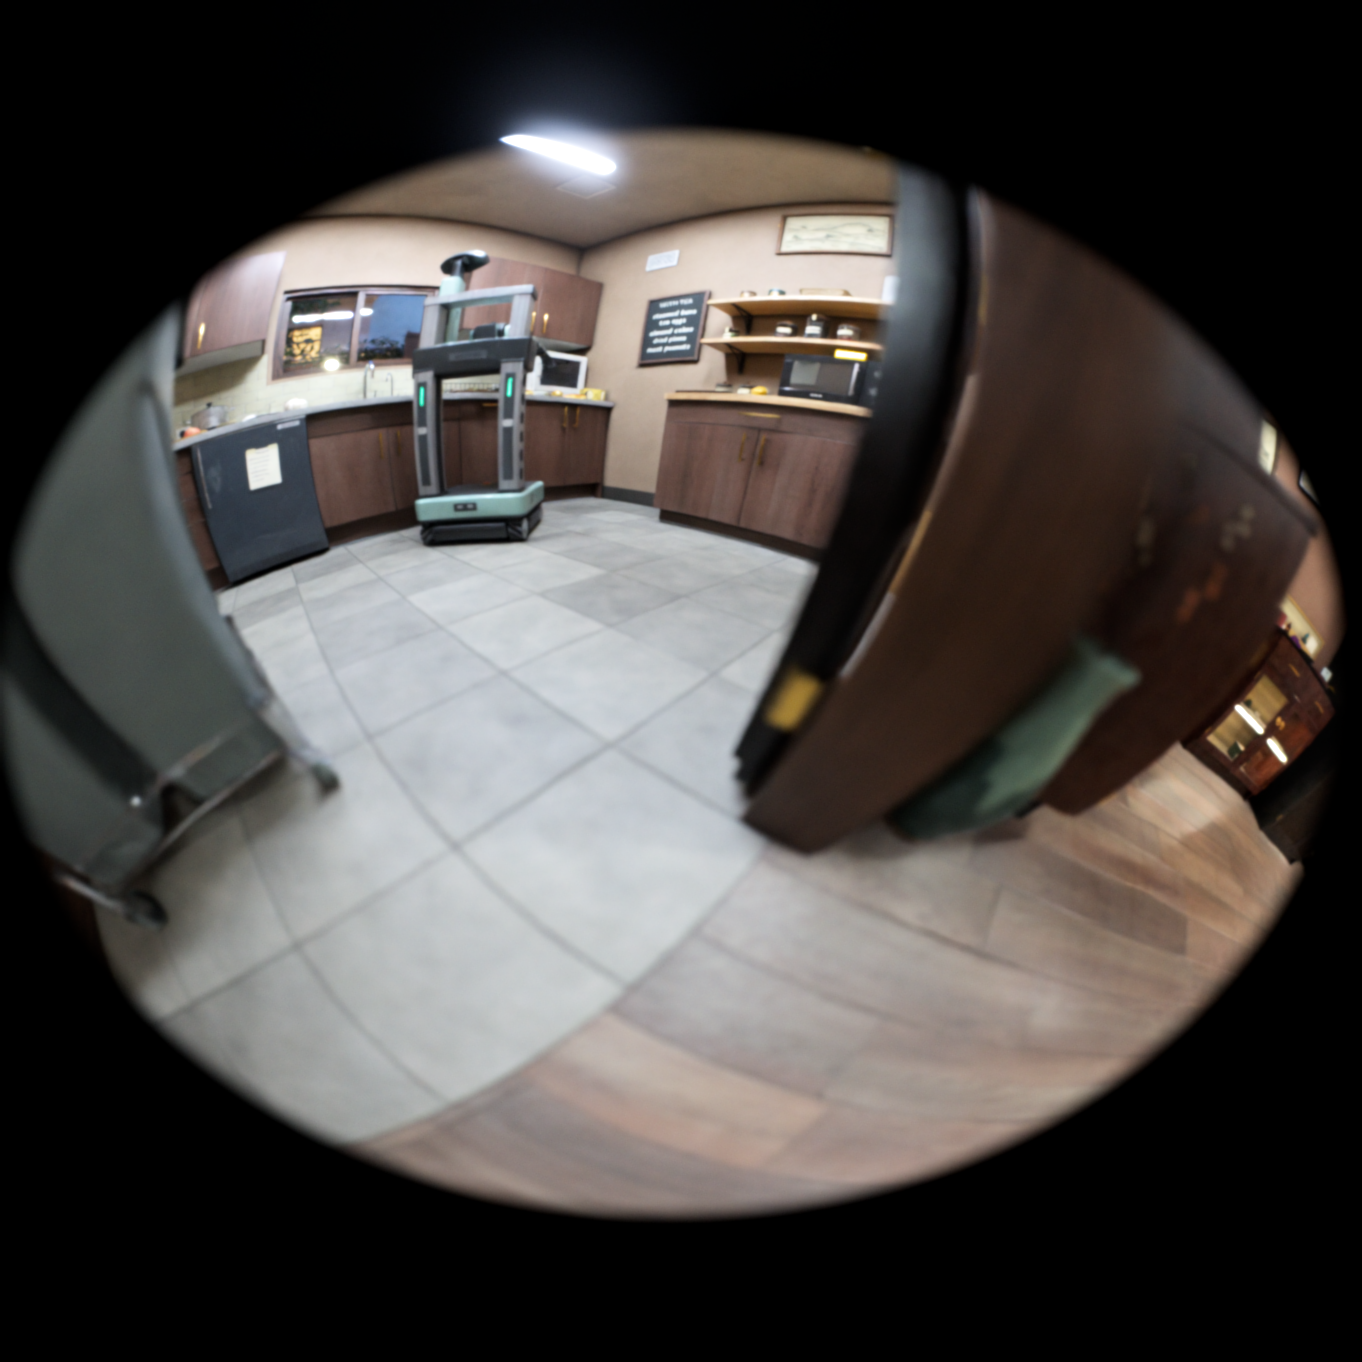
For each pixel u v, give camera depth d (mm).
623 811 488
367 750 500
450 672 695
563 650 801
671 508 1819
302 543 1168
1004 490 136
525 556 1300
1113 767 314
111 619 95
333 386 986
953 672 216
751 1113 120
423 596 970
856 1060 175
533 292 630
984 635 190
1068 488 110
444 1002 216
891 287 107
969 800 336
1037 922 301
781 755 606
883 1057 171
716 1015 250
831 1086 145
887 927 344
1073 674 243
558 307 1283
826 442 1183
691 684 746
